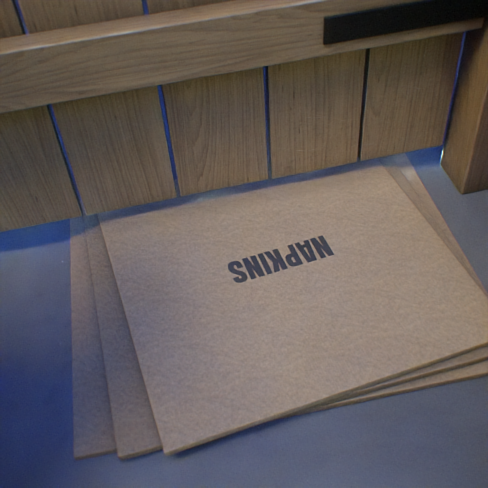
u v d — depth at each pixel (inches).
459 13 36.68
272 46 35.65
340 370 34.91
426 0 35.73
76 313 39.83
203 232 42.63
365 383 34.32
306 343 36.22
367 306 37.74
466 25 37.52
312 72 39.23
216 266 40.53
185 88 38.08
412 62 40.39
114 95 37.31
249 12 34.00
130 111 38.26
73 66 33.86
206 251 41.45
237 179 43.76
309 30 35.49
